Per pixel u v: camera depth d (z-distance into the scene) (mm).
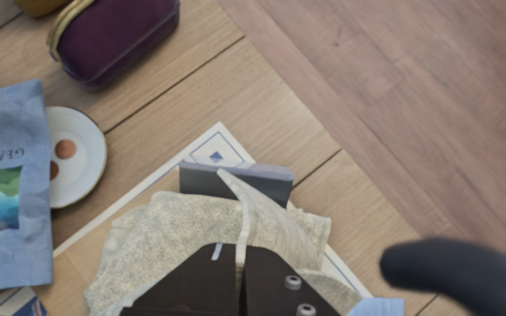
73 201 396
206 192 396
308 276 281
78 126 420
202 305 144
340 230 419
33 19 456
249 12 1346
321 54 1324
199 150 431
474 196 1242
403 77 1319
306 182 429
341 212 424
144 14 398
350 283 408
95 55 389
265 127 440
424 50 1344
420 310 406
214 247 193
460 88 1320
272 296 156
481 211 1233
